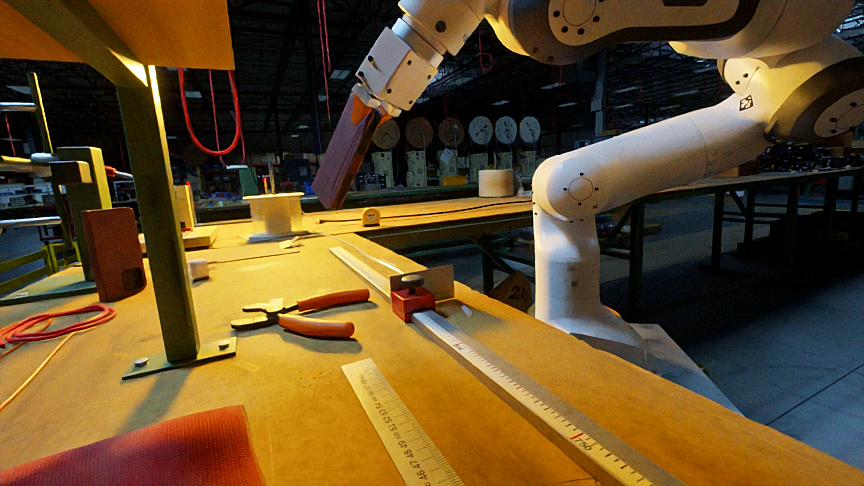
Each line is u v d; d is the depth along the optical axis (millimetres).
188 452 230
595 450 221
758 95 518
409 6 411
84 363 405
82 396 338
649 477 200
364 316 491
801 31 427
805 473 211
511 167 8484
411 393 312
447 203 2205
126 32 271
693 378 632
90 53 254
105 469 218
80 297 667
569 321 645
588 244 644
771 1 403
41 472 211
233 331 465
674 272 3488
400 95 471
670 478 199
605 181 539
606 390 299
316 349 404
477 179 8141
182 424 247
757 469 216
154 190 361
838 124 459
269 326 477
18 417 312
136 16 248
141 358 388
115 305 606
